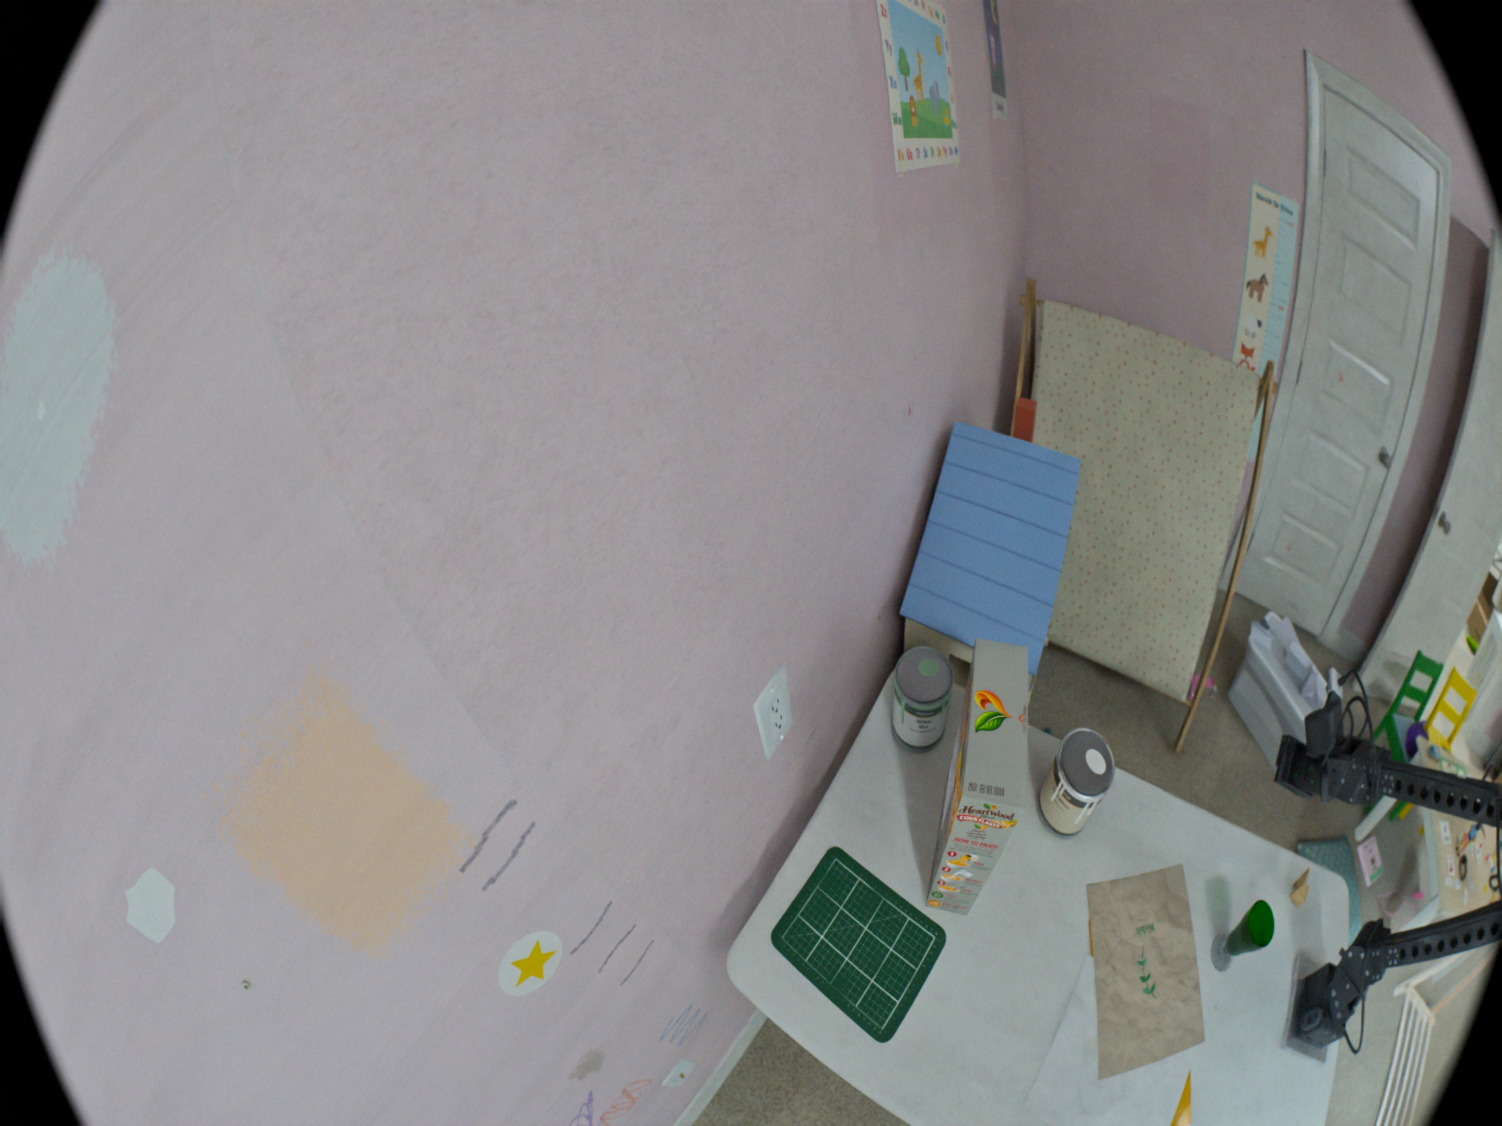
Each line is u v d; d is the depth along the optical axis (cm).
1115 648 137.1
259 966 14.6
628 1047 57.9
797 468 56.3
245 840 15.0
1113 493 130.6
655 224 31.9
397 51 13.1
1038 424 144.3
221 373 11.4
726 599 51.3
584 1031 48.0
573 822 40.1
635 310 33.0
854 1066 49.3
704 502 44.8
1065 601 149.2
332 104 11.6
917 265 71.8
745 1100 96.0
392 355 19.9
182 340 8.7
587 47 22.2
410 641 24.8
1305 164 47.5
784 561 59.0
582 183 26.1
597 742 40.6
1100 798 53.5
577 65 22.3
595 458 33.8
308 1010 17.9
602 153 26.4
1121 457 125.8
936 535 92.6
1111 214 128.1
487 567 28.6
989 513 87.7
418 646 25.3
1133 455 122.5
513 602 30.9
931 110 63.9
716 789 59.3
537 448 29.7
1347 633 95.1
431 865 28.1
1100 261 142.2
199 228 7.6
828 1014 55.1
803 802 86.1
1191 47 63.2
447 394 23.5
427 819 27.5
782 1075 99.5
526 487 29.7
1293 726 86.2
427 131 16.9
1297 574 117.5
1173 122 87.3
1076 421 134.4
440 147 17.9
